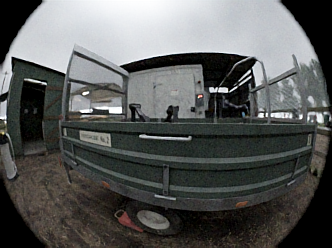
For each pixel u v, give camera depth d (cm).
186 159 35.2
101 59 110.7
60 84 200.6
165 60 277.5
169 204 37.4
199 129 32.7
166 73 287.9
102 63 112.4
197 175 34.7
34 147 152.1
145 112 313.7
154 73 298.6
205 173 33.8
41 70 127.6
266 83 25.6
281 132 22.1
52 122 189.2
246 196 27.1
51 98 180.5
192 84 260.2
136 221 51.4
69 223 33.4
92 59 95.5
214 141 32.6
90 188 95.0
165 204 37.9
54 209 37.1
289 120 39.1
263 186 24.4
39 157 117.4
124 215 58.5
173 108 88.9
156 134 37.7
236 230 35.9
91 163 52.0
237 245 20.5
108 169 47.7
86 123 49.1
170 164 36.2
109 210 68.9
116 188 45.7
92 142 50.1
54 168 107.8
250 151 28.4
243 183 29.0
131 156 40.9
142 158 39.4
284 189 18.4
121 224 54.4
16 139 64.7
